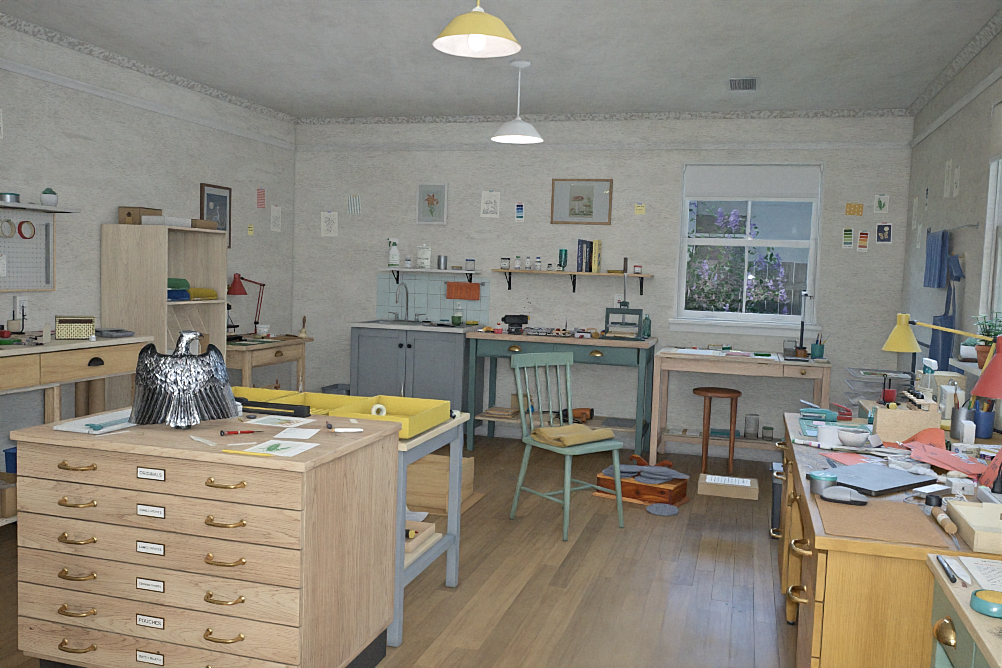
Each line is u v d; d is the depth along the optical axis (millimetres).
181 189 5705
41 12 4213
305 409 2849
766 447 5869
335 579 2441
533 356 4567
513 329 6530
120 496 2384
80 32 4565
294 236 7129
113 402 5054
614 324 6015
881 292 5902
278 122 6813
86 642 2448
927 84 5057
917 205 5487
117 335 4359
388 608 2831
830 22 3916
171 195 5610
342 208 6992
